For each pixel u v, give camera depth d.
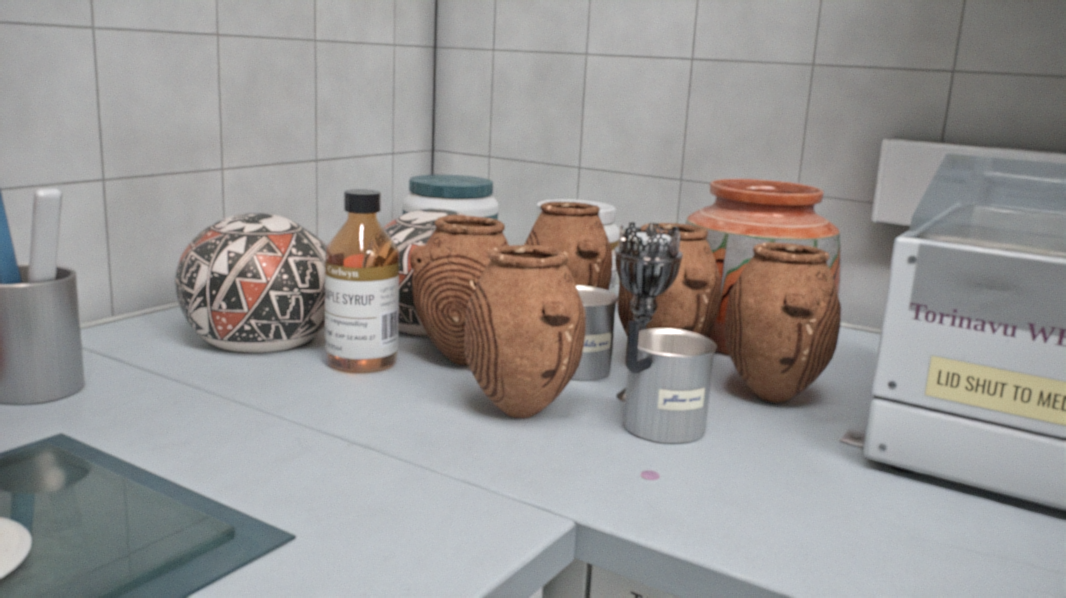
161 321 0.984
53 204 0.711
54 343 0.746
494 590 0.526
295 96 1.136
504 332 0.710
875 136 1.036
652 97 1.174
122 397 0.771
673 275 0.783
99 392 0.780
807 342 0.777
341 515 0.595
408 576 0.529
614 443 0.728
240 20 1.047
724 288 0.926
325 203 1.213
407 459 0.682
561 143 1.259
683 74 1.146
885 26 1.009
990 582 0.553
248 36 1.060
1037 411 0.627
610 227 1.106
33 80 0.862
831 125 1.060
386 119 1.284
